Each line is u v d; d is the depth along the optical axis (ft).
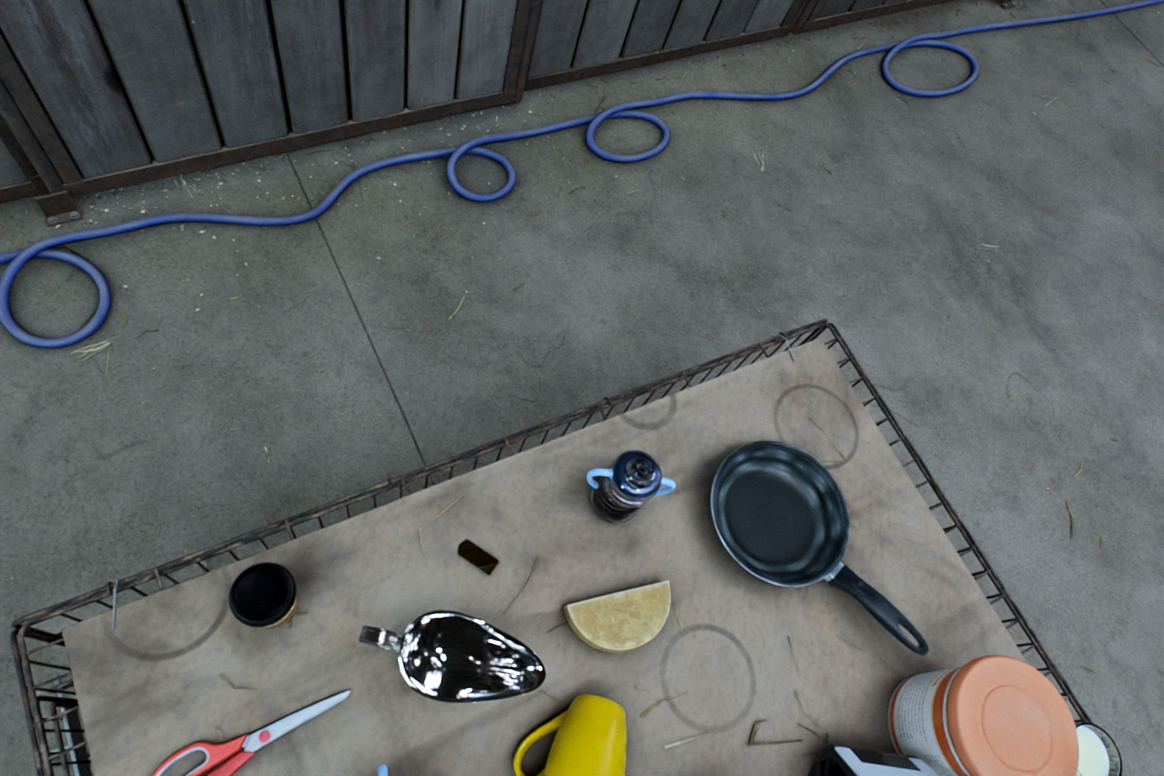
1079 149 9.417
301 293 6.247
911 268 7.896
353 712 2.725
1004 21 10.297
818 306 7.398
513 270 6.803
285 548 2.915
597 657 2.994
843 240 7.857
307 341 6.076
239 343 5.944
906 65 9.390
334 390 5.947
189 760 2.556
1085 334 8.034
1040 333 7.896
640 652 3.038
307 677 2.741
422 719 2.764
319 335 6.121
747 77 8.640
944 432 7.071
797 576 3.261
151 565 5.128
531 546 3.128
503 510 3.167
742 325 7.096
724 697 3.034
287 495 5.523
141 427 5.505
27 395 5.427
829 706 3.111
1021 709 2.774
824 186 8.143
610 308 6.854
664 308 6.985
